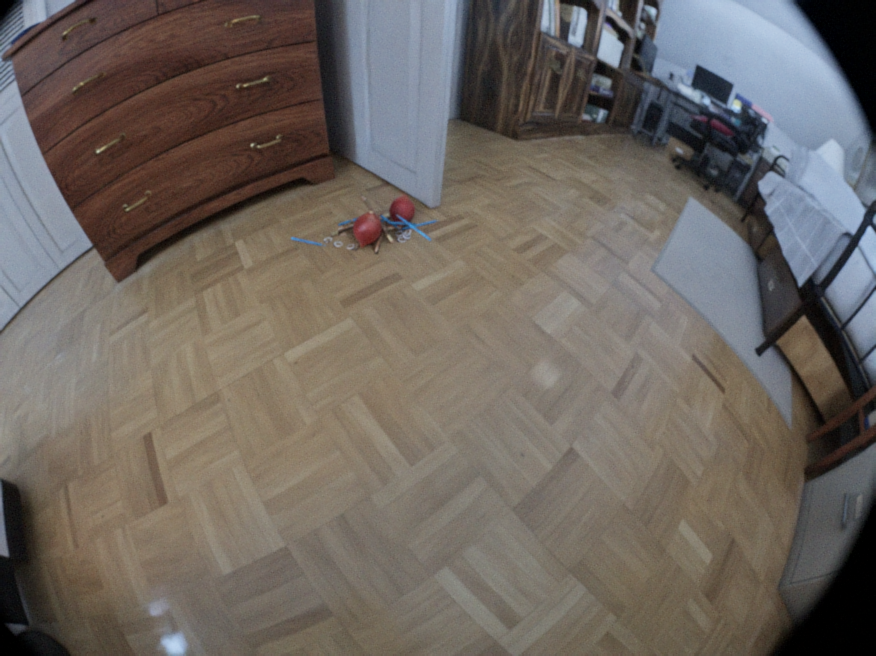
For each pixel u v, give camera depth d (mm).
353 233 704
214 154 641
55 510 224
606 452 396
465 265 672
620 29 1158
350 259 681
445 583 290
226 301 597
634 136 2250
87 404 401
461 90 1453
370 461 404
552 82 1126
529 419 444
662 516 305
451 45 454
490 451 413
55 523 204
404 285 628
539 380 488
